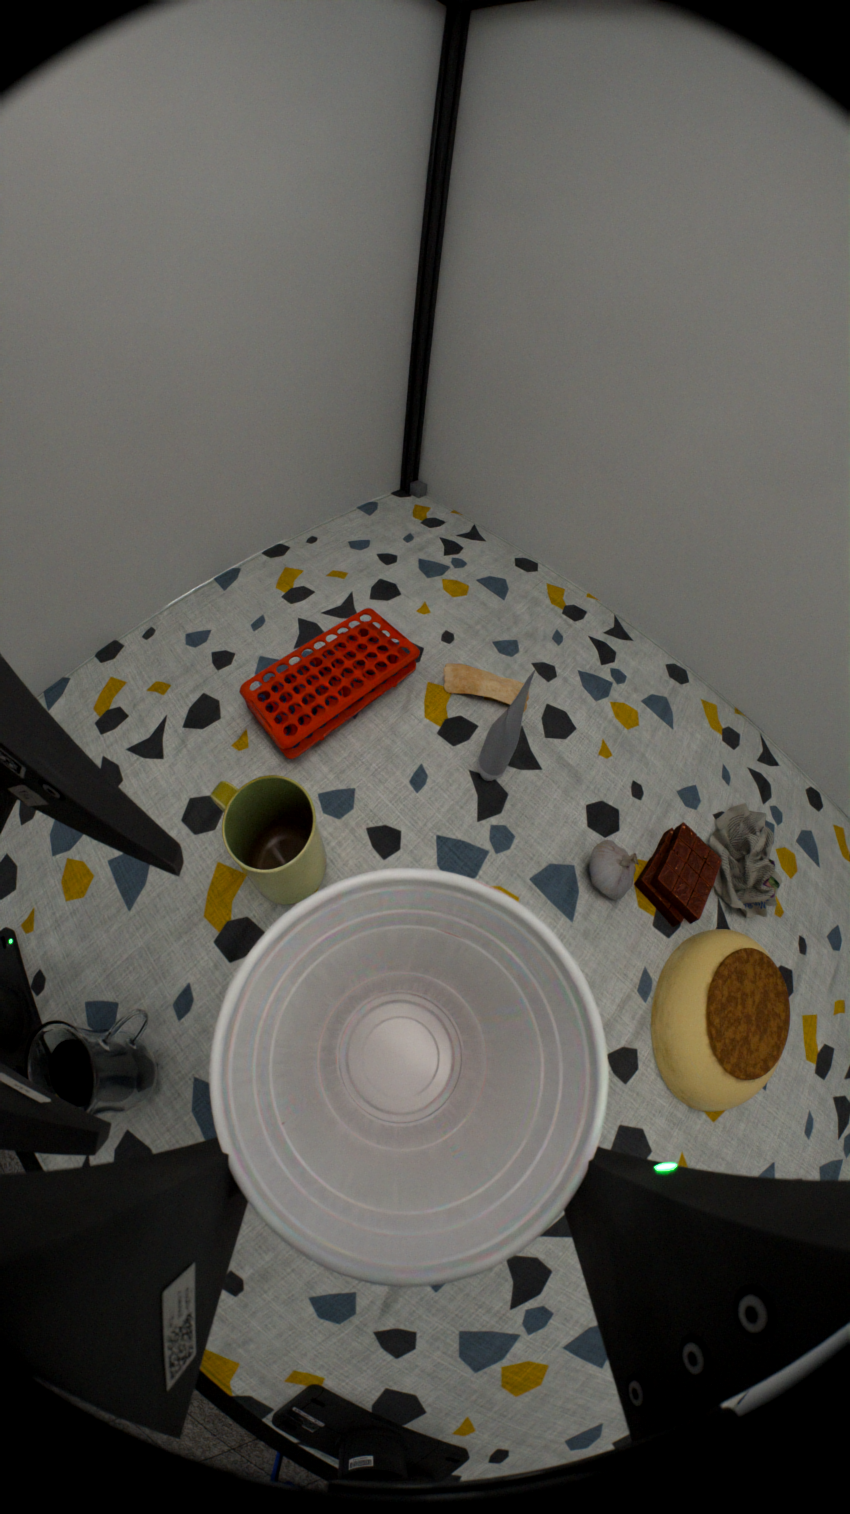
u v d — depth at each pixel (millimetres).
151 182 206
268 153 257
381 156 336
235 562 686
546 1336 161
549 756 527
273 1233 218
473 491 800
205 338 403
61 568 438
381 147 323
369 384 653
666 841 452
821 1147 230
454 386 681
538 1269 209
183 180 227
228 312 399
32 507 360
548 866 445
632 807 495
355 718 531
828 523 369
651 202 277
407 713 543
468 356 623
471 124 309
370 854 436
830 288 198
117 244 238
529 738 540
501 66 206
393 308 569
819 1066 294
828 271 185
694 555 555
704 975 332
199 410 468
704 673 643
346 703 491
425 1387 127
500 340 566
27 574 399
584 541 691
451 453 781
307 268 423
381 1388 125
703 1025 301
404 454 829
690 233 276
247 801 361
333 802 465
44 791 82
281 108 211
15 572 382
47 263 195
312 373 560
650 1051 332
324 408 622
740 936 360
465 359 630
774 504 419
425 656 603
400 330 612
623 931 406
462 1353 154
